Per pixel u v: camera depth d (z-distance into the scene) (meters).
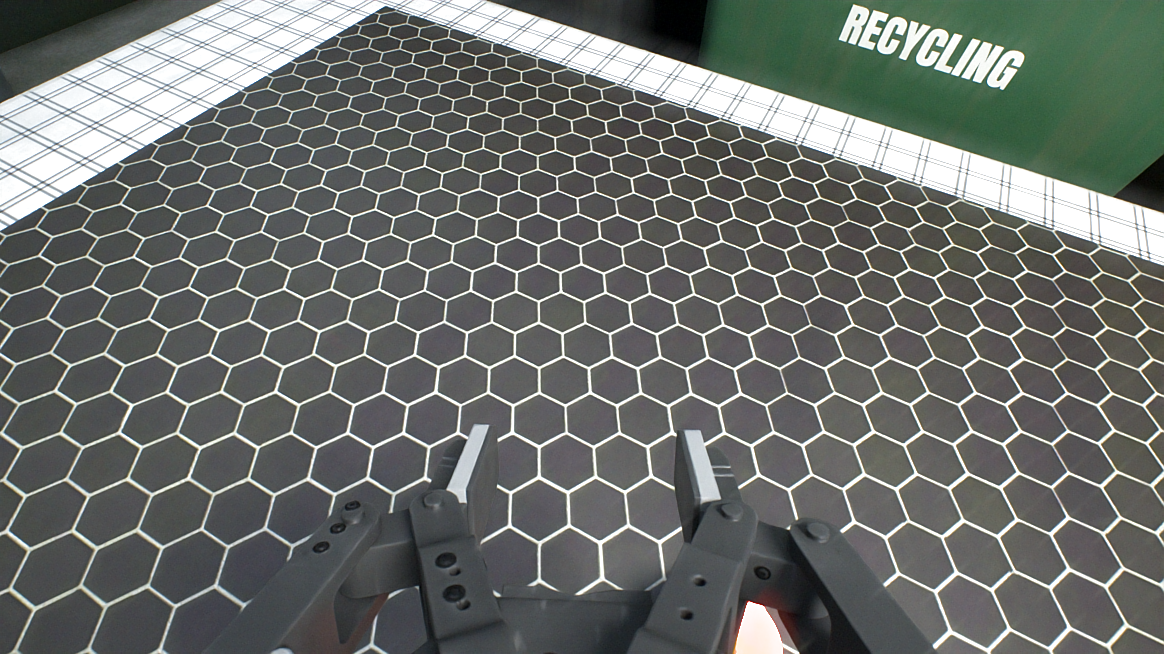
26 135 0.519
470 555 0.122
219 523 0.323
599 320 0.425
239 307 0.414
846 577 0.122
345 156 0.524
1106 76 0.572
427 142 0.543
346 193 0.494
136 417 0.359
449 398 0.379
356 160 0.521
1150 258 0.501
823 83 0.721
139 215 0.465
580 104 0.596
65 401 0.363
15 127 0.524
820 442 0.374
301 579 0.122
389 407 0.372
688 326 0.426
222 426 0.358
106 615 0.293
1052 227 0.519
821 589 0.122
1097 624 0.316
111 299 0.413
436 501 0.144
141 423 0.356
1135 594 0.327
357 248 0.456
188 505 0.328
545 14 0.862
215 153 0.517
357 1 0.707
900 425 0.385
